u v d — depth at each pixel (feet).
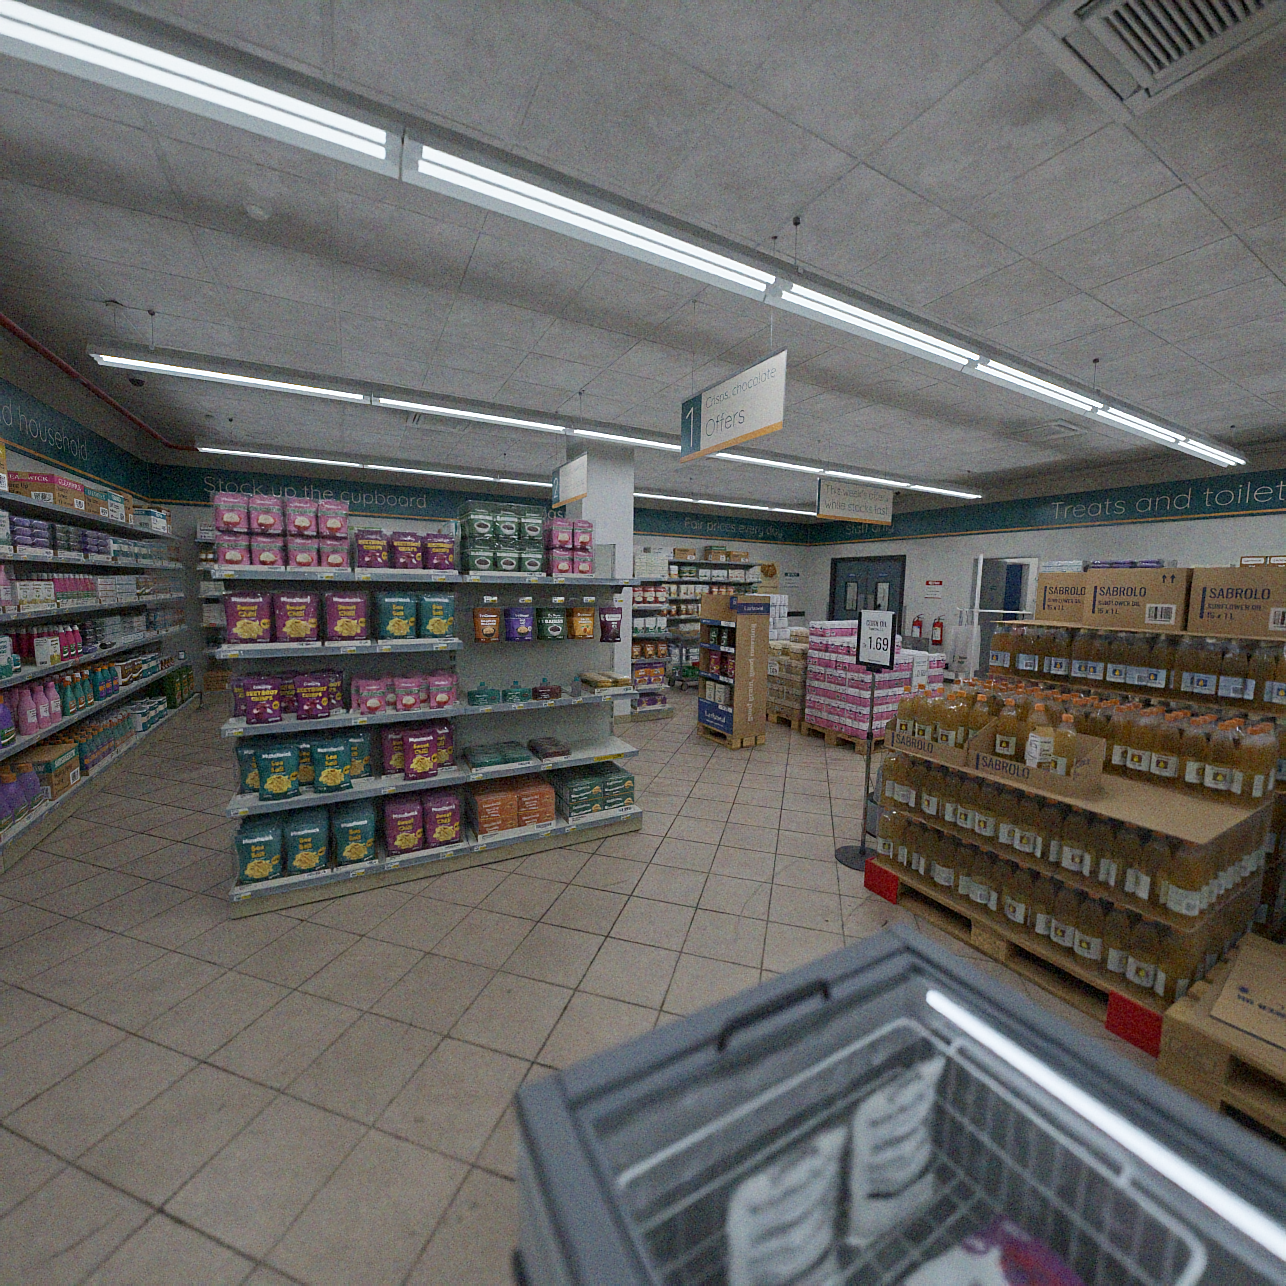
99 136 6.512
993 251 8.567
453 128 6.412
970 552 28.225
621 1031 6.088
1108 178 6.950
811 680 18.276
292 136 5.219
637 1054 2.540
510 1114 5.091
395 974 6.902
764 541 36.221
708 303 10.424
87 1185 4.351
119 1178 4.416
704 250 7.055
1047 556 25.075
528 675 11.155
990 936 7.367
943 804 8.162
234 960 7.070
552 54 5.478
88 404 16.331
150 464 21.066
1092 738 7.168
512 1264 2.324
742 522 35.196
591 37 5.296
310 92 4.883
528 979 6.871
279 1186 4.409
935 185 7.182
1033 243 8.332
